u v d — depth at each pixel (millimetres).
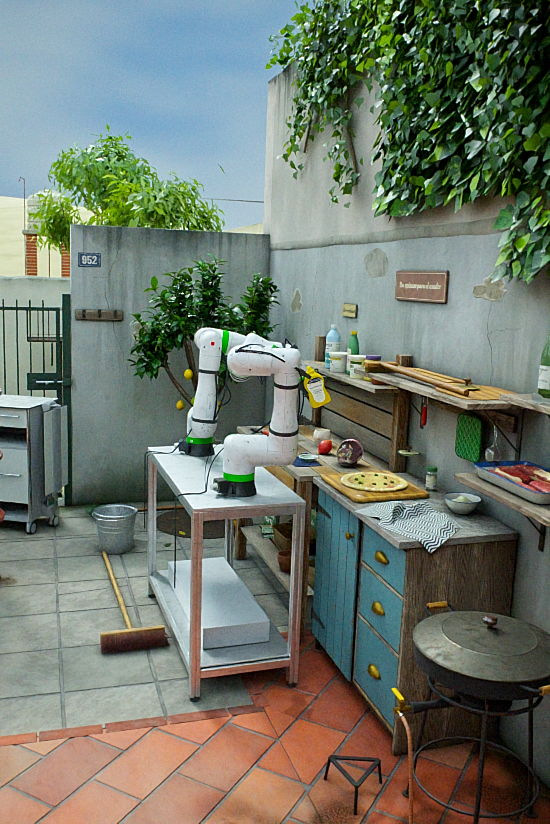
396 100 3408
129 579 4378
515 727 2847
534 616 2731
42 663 3390
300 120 4751
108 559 4673
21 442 5088
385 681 2877
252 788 2605
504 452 2901
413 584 2707
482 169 2862
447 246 3285
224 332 3811
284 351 3015
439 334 3367
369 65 3737
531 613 2748
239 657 3221
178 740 2863
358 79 3950
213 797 2550
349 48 4050
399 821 2464
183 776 2658
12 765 2669
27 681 3233
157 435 5840
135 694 3170
